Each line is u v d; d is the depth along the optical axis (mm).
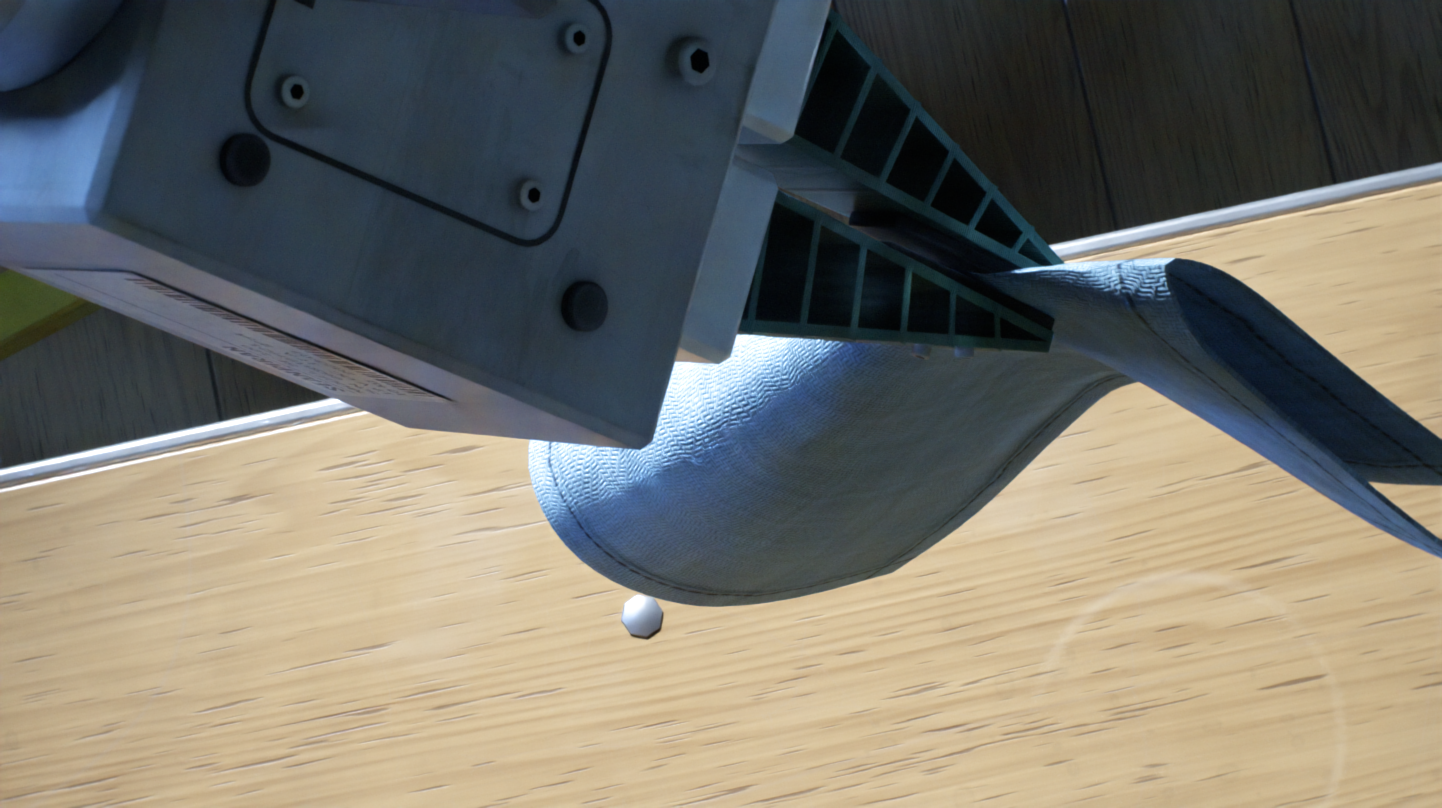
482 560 814
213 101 465
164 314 507
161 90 461
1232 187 1543
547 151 494
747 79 512
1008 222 568
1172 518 817
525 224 492
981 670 811
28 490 815
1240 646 813
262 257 470
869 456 638
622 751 808
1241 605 814
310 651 811
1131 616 813
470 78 487
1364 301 824
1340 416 592
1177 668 812
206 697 809
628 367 503
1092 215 1541
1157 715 810
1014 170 1543
